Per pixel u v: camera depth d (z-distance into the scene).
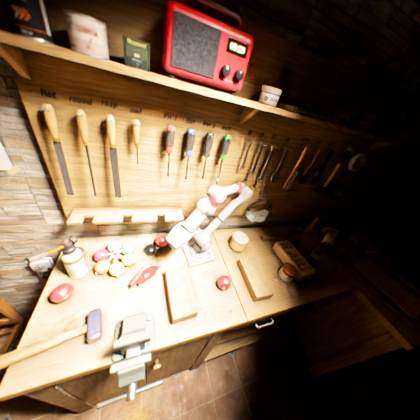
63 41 0.450
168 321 0.671
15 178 0.640
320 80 0.721
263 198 1.083
